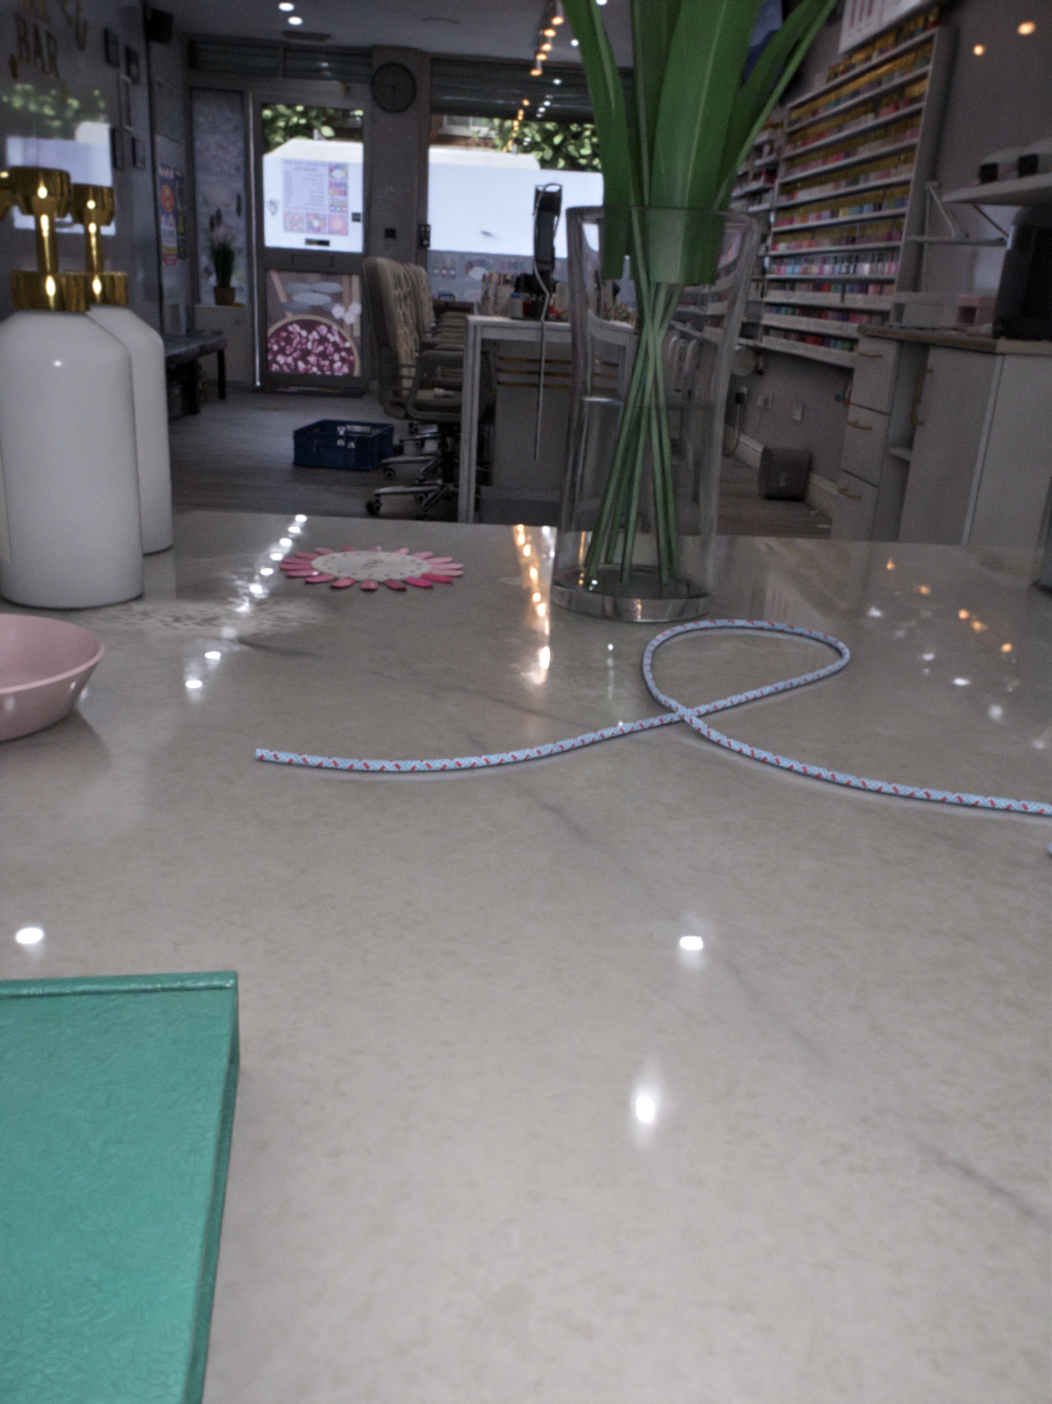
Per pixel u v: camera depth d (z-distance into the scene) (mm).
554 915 317
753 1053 265
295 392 9388
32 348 522
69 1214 180
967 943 316
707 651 558
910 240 3547
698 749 438
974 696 516
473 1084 249
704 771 418
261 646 526
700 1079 255
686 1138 237
